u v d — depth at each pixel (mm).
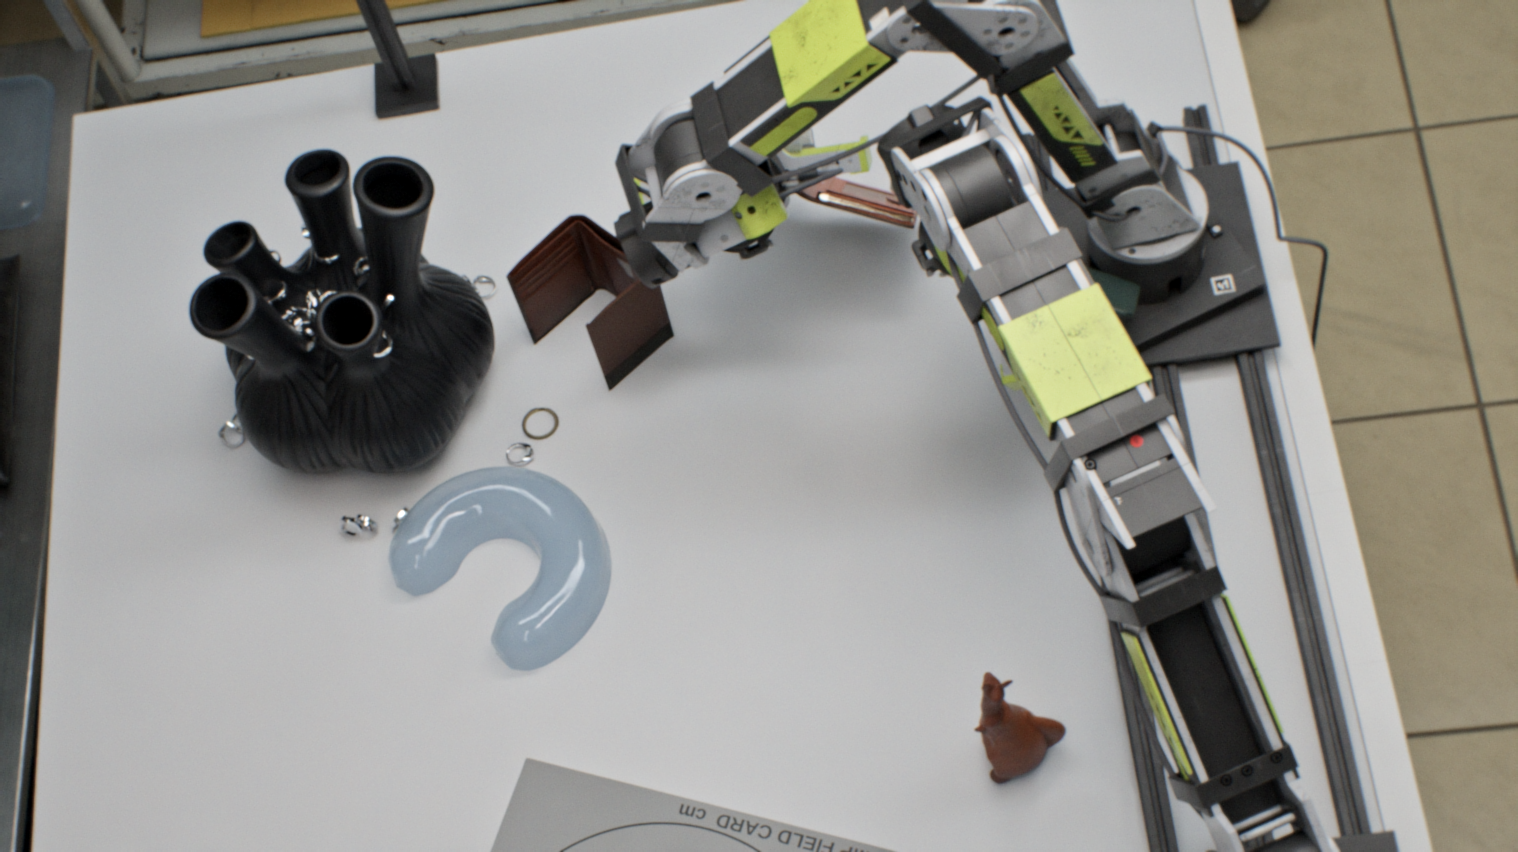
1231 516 1845
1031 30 1591
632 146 1744
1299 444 1866
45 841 1902
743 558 1905
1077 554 1532
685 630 1885
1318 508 1839
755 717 1840
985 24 1577
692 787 1823
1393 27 3077
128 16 3145
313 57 3061
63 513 2043
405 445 1916
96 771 1922
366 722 1899
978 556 1869
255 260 1882
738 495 1932
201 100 2229
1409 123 3002
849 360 1972
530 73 2172
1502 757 2609
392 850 1844
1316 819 1511
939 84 2084
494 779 1856
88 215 2190
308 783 1883
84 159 2221
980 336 1525
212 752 1911
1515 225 2908
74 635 1985
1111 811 1754
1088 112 1773
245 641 1953
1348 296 2905
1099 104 1770
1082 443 1447
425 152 2152
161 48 3092
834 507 1912
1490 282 2879
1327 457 1857
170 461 2048
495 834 1834
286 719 1913
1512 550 2721
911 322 1978
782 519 1915
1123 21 2080
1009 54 1617
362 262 1927
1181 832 1738
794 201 2055
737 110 1660
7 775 2359
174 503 2027
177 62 3092
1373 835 1684
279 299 1905
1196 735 1548
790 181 1790
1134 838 1742
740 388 1979
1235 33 2056
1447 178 2956
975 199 1514
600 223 2081
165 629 1972
